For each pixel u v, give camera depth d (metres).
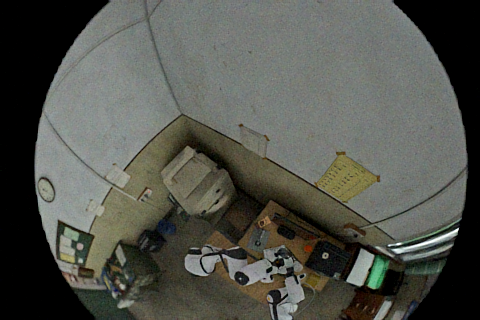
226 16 0.242
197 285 1.292
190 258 0.555
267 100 0.517
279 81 0.407
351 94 0.267
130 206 1.104
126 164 0.916
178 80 0.796
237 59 0.417
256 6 0.175
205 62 0.513
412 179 0.209
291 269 0.506
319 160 0.577
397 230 0.370
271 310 0.381
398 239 0.377
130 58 0.421
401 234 0.343
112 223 0.838
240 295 1.232
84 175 0.424
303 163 0.675
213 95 0.712
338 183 0.582
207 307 1.059
